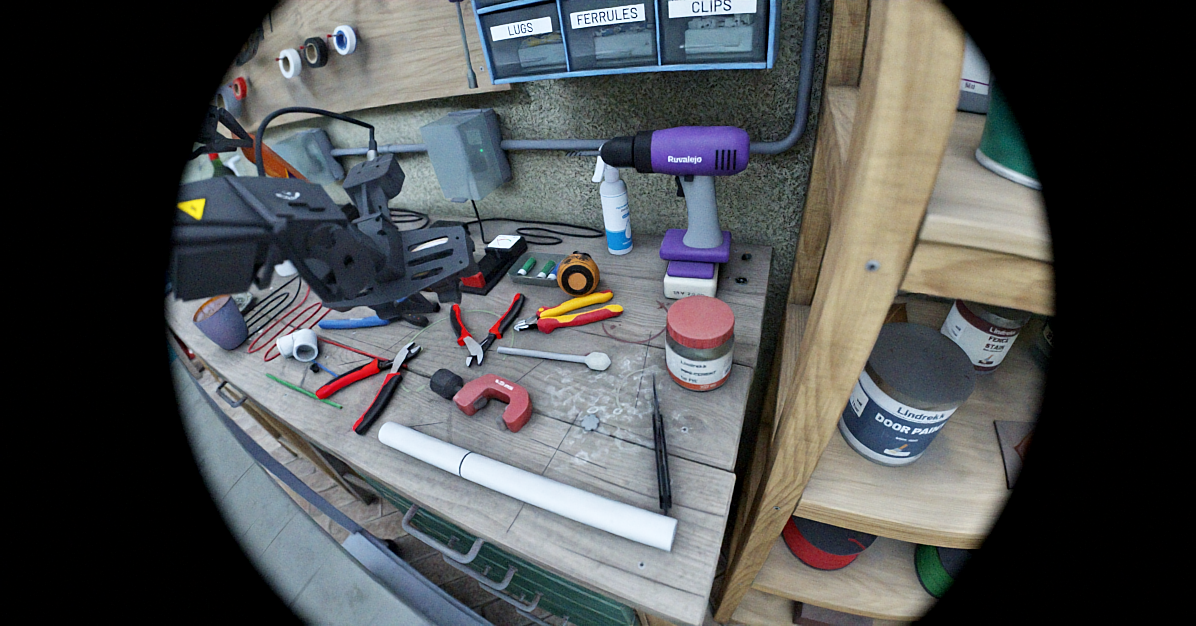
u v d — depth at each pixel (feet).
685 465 1.240
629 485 1.212
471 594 3.422
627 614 1.490
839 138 0.938
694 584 0.969
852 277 0.736
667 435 1.334
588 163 2.311
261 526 1.097
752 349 1.584
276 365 1.866
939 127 0.522
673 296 1.867
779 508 1.395
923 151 0.553
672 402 1.436
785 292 2.354
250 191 0.670
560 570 1.046
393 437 1.358
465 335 1.806
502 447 1.372
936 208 0.626
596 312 1.805
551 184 2.522
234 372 1.860
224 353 2.005
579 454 1.317
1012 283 0.613
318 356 1.883
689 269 1.794
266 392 1.716
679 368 1.410
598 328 1.796
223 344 1.934
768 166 1.931
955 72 0.466
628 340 1.724
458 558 1.384
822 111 1.454
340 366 1.805
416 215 3.070
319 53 2.179
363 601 0.925
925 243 0.649
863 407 1.307
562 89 2.083
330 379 1.742
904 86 0.511
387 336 1.943
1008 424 1.325
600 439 1.352
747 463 3.671
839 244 0.745
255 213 0.639
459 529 1.594
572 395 1.517
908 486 1.267
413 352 1.771
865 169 0.611
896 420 1.198
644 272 2.100
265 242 0.689
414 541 3.865
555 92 2.109
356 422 1.469
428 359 1.775
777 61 1.618
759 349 2.715
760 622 2.748
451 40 1.985
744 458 3.637
